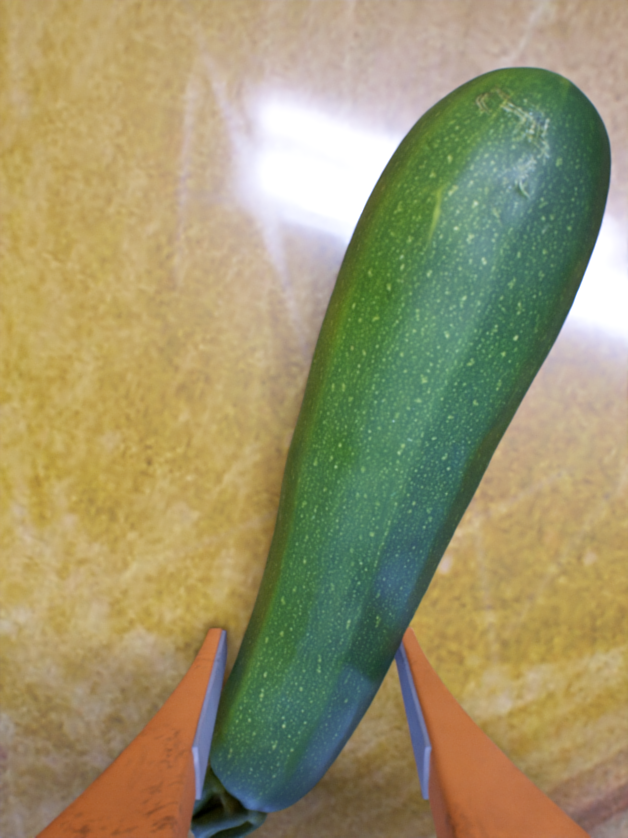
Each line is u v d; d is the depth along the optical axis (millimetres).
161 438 183
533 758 187
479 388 129
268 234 174
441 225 120
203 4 168
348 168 171
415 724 144
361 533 139
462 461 137
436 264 121
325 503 141
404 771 191
